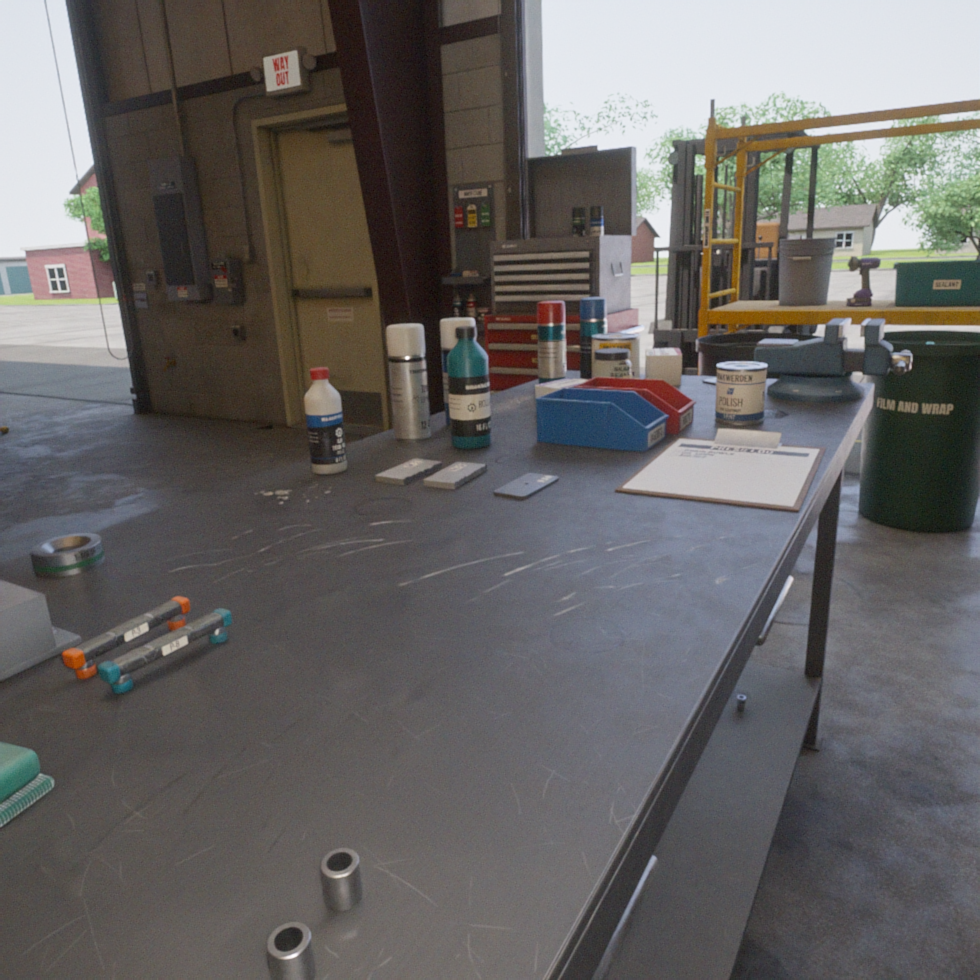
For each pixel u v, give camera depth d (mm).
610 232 3846
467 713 527
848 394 1492
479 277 4497
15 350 12942
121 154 6027
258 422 6065
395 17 4187
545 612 671
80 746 509
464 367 1209
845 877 1491
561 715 520
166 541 887
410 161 4445
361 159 4170
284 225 5543
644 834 441
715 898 1215
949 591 2674
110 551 863
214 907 376
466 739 499
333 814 436
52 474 4771
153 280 6169
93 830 431
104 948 355
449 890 380
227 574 784
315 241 5463
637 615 658
